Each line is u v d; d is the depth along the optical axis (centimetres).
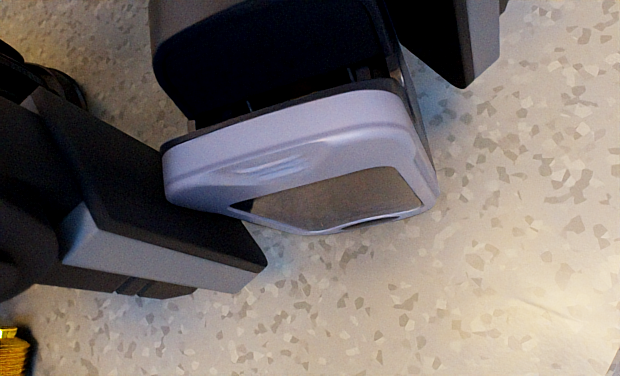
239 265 6.9
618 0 9.8
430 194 8.2
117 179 5.3
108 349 12.0
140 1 14.5
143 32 14.2
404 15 7.1
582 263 8.9
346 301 10.3
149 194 5.8
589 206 9.1
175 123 13.0
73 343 12.5
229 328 11.1
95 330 12.3
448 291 9.6
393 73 6.2
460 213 9.9
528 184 9.6
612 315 8.6
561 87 9.8
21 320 13.2
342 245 10.6
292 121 5.1
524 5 10.5
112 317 12.2
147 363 11.6
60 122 5.2
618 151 9.2
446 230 9.9
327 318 10.3
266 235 11.3
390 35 6.4
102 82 14.3
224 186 5.7
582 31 9.9
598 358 8.5
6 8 16.7
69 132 5.2
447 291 9.6
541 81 10.0
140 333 11.8
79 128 5.6
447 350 9.4
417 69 11.0
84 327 12.5
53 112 5.3
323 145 5.0
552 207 9.3
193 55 6.3
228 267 6.7
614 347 8.5
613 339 8.5
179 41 6.0
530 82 10.0
